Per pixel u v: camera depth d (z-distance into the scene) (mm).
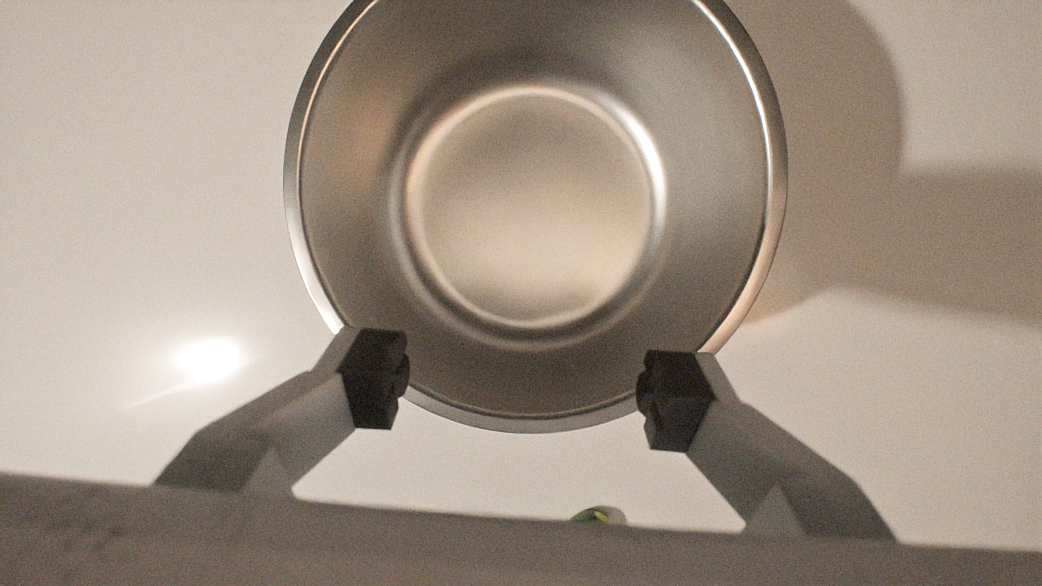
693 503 214
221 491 56
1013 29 179
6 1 207
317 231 137
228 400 224
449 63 166
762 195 124
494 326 198
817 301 198
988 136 185
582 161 188
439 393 138
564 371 166
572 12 145
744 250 129
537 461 217
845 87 187
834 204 193
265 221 211
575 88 182
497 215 193
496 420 135
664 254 183
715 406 77
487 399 143
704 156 153
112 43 206
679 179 175
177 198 213
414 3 130
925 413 201
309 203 134
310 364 219
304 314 216
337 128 142
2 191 219
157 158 211
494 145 189
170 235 216
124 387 227
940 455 203
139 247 217
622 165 187
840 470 64
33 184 217
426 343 165
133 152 212
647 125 178
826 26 184
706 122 145
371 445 222
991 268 192
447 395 138
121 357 226
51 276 223
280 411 69
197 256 216
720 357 205
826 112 189
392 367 86
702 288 145
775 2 185
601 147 186
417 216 195
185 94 206
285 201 131
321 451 81
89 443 233
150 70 206
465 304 198
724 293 132
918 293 195
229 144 208
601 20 145
